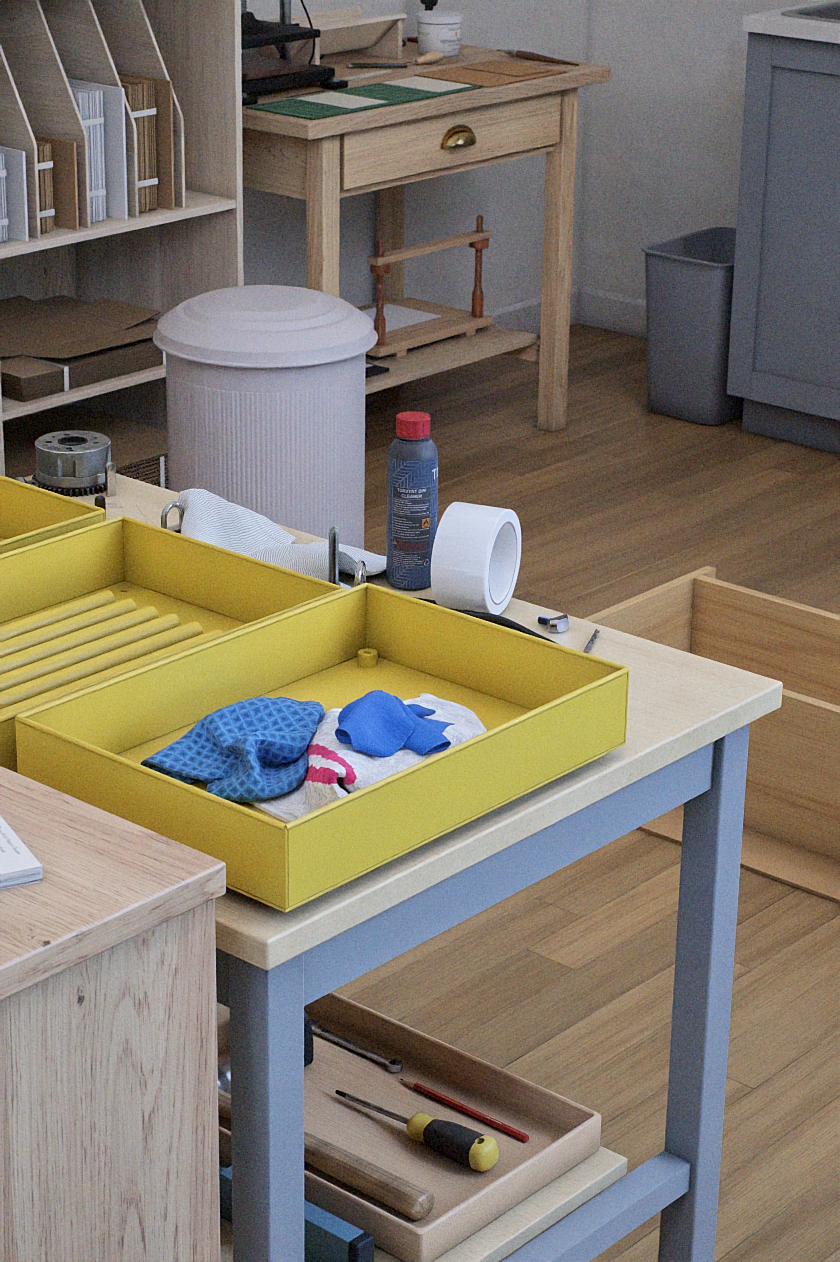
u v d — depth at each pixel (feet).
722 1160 9.728
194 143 15.719
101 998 5.968
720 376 18.269
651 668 7.967
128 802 6.655
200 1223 6.455
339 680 7.714
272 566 8.086
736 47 19.362
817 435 17.946
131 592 8.480
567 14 19.967
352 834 6.487
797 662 13.108
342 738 6.901
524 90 16.883
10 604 8.217
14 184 14.462
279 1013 6.526
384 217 18.731
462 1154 8.176
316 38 17.005
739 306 17.805
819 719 11.877
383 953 6.851
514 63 17.496
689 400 18.439
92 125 14.782
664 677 7.902
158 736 7.306
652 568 15.690
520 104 17.044
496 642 7.548
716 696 7.770
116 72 14.920
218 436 13.416
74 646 7.947
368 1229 7.832
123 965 5.997
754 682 7.876
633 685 7.840
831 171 17.069
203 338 13.272
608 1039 10.535
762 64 17.166
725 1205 9.454
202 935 6.183
